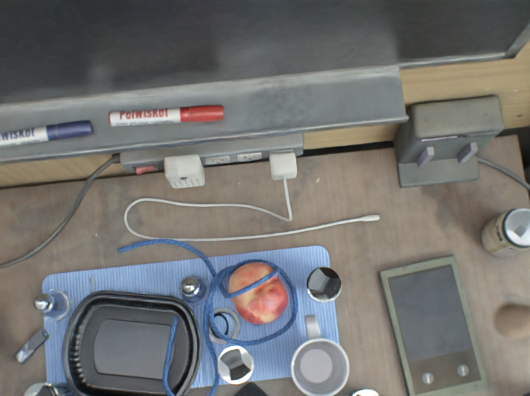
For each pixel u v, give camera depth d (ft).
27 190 3.954
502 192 3.957
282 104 2.677
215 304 3.829
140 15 2.064
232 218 3.927
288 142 3.376
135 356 3.775
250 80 2.642
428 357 3.748
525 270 3.878
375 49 2.503
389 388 3.762
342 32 2.332
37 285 3.858
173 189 3.957
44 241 3.855
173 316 3.807
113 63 2.376
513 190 3.959
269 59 2.487
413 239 3.908
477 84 3.137
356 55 2.537
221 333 3.709
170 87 2.637
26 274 3.869
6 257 3.885
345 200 3.947
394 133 3.772
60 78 2.451
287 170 3.365
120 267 3.865
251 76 2.626
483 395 3.756
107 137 2.652
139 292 3.840
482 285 3.862
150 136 2.653
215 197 3.949
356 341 3.806
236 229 3.916
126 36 2.188
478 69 2.952
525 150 5.210
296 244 3.901
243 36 2.280
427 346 3.758
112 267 3.876
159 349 3.782
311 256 3.878
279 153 3.384
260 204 3.942
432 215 3.932
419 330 3.774
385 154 3.996
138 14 2.057
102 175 3.966
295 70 2.615
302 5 2.113
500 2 2.240
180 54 2.364
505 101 3.429
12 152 2.641
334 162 3.987
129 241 3.903
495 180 3.969
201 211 3.934
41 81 2.459
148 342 3.788
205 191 3.955
